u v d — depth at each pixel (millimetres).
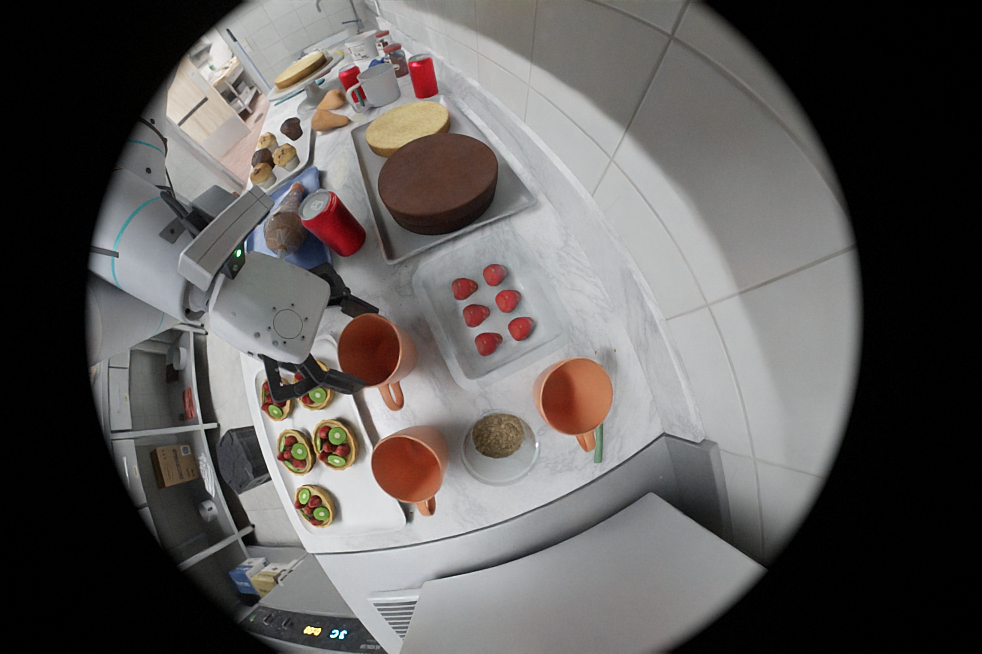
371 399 324
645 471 271
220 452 730
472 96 407
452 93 483
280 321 166
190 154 1012
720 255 143
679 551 129
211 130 1675
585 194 289
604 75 151
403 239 376
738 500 147
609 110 178
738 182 99
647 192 197
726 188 111
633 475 272
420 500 202
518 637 112
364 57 598
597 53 138
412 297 354
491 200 372
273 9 543
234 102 2068
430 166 331
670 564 121
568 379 306
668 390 255
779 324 101
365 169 421
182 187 1172
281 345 161
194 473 874
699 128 106
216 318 125
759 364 125
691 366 222
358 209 402
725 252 137
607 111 181
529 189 366
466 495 286
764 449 119
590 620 106
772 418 112
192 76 946
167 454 741
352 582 245
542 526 266
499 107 346
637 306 274
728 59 54
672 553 132
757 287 115
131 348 810
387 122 418
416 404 320
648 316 258
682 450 237
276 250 331
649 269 248
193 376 1102
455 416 314
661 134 142
